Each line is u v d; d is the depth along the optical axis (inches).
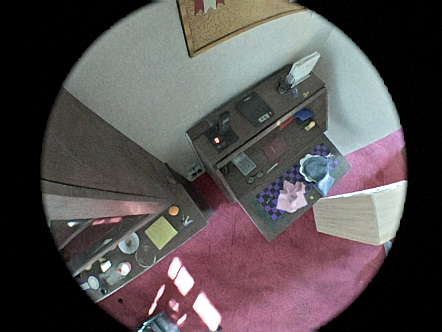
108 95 16.62
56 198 5.90
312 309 59.07
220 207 68.47
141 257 33.25
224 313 59.54
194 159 52.25
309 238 65.51
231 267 63.49
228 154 31.59
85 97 14.81
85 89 14.12
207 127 32.55
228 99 34.65
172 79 20.86
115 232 21.30
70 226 12.41
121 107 19.19
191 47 17.69
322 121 42.07
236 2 15.50
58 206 6.38
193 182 70.73
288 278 62.26
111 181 11.06
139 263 32.98
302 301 60.04
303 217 67.36
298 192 39.93
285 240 65.51
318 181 39.03
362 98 39.94
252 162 41.81
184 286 61.91
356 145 51.51
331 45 37.48
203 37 17.67
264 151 42.41
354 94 41.42
